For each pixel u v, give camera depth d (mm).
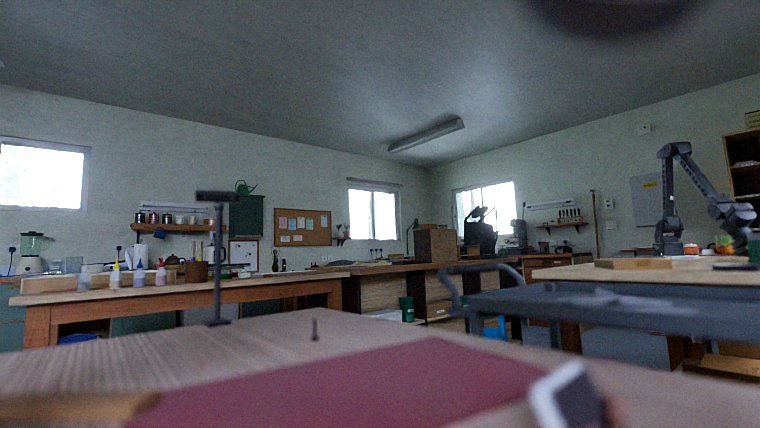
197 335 839
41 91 3068
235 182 4084
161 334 867
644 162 3896
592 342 3383
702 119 3537
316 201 4774
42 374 580
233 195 1016
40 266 2808
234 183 4075
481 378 473
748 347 2052
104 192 3274
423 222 6158
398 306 2464
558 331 1059
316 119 3935
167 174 3634
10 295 2351
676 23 167
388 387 454
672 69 3119
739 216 1225
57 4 2060
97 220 3215
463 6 2211
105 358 664
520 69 3015
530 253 4235
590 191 4281
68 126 3161
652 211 3731
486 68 2976
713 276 874
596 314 608
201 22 2264
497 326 2974
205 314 3093
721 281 863
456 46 2640
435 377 483
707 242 3465
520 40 2596
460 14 2285
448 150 5342
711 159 3471
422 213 6170
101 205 3248
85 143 3225
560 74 3130
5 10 2091
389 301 2415
